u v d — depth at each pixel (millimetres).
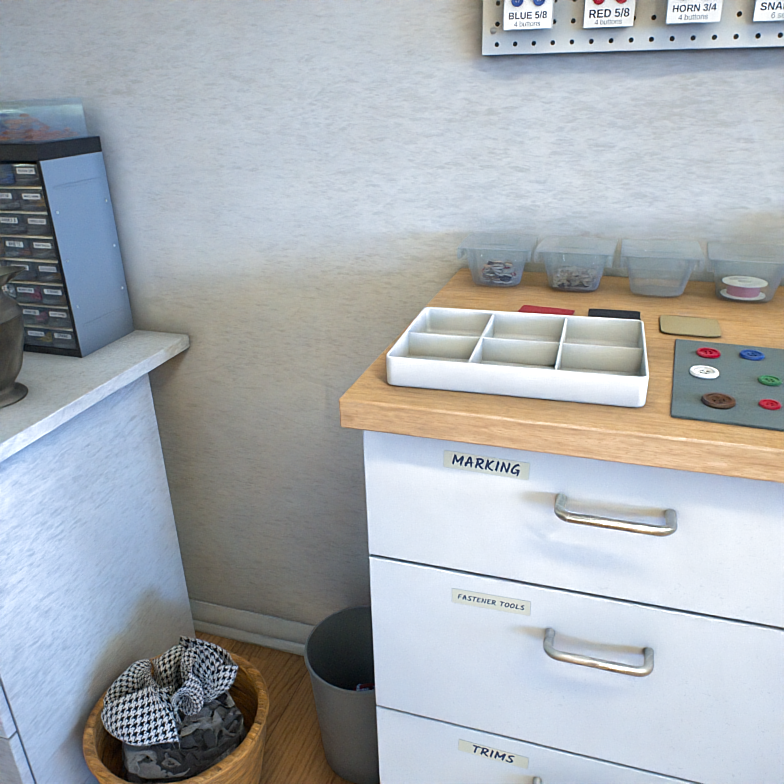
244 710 1370
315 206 1188
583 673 766
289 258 1242
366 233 1180
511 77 1018
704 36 904
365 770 1281
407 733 889
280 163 1177
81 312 1251
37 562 1109
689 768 773
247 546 1550
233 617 1639
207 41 1133
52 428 1056
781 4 854
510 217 1097
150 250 1323
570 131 1023
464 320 845
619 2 902
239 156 1195
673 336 832
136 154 1253
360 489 1394
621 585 708
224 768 1134
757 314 898
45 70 1242
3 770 1133
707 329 838
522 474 692
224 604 1646
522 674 793
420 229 1149
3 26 1233
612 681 758
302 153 1159
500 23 970
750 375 714
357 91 1093
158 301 1364
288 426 1387
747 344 802
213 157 1210
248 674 1317
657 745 774
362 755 1262
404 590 797
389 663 850
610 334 804
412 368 702
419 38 1035
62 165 1173
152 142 1234
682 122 975
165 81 1182
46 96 1262
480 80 1033
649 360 765
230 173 1212
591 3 914
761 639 684
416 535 761
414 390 707
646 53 956
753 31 887
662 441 609
